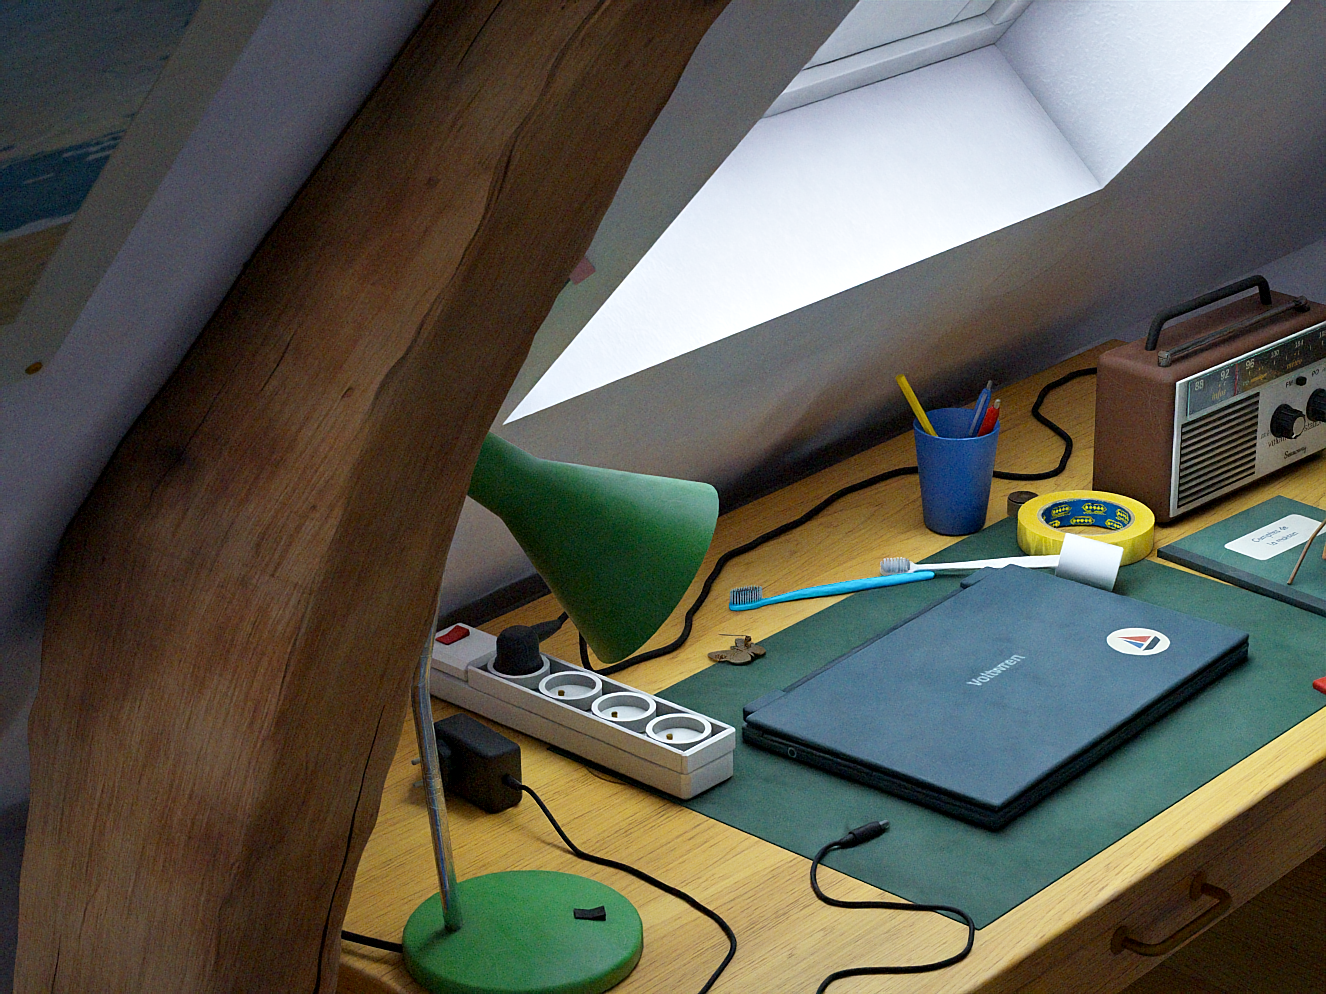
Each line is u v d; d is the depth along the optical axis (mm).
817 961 2008
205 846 1774
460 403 1594
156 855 1815
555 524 1880
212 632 1700
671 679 2399
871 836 2155
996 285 2724
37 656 1961
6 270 1408
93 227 1425
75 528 1768
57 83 1275
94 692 1812
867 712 2286
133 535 1723
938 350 2817
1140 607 2450
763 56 1794
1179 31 2539
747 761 2267
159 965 1850
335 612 1651
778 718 2280
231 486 1649
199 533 1682
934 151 2552
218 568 1680
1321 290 3606
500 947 1987
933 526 2652
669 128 1805
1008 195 2570
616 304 2267
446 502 1662
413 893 2098
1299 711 2327
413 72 1462
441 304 1495
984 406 2647
